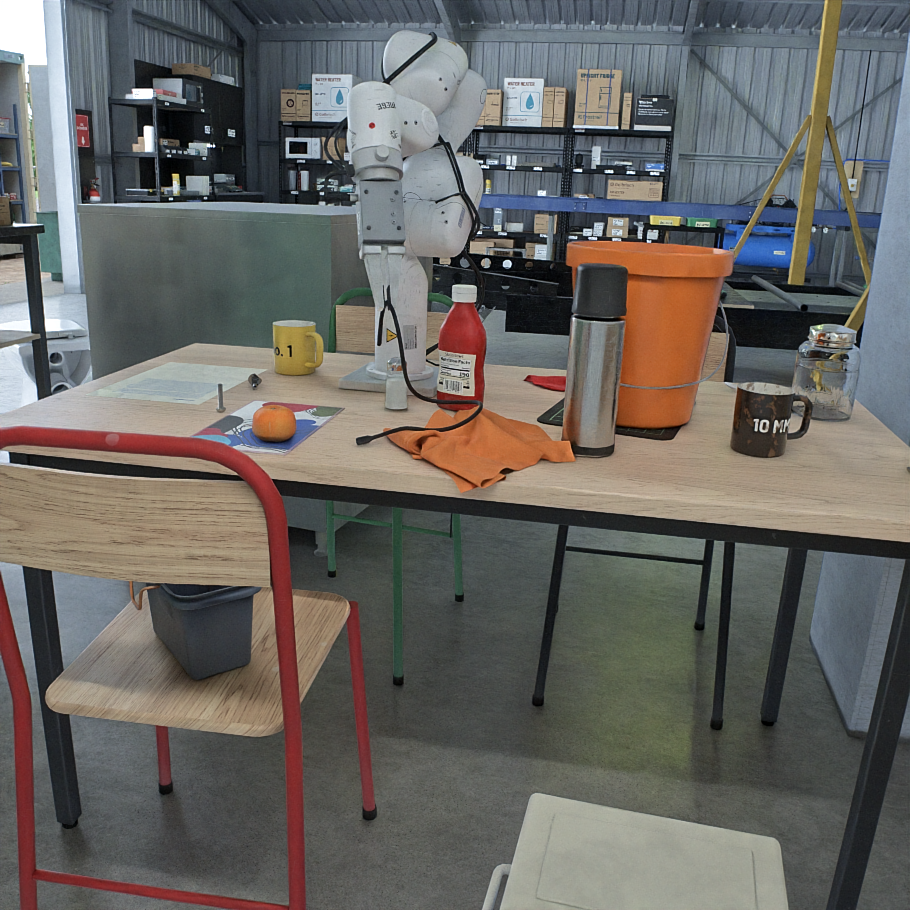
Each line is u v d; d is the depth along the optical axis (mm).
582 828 1147
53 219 8760
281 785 1621
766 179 10709
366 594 2398
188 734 1759
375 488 1133
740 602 2429
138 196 8280
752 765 1726
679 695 1965
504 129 10285
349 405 1444
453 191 1480
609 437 1209
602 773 1690
